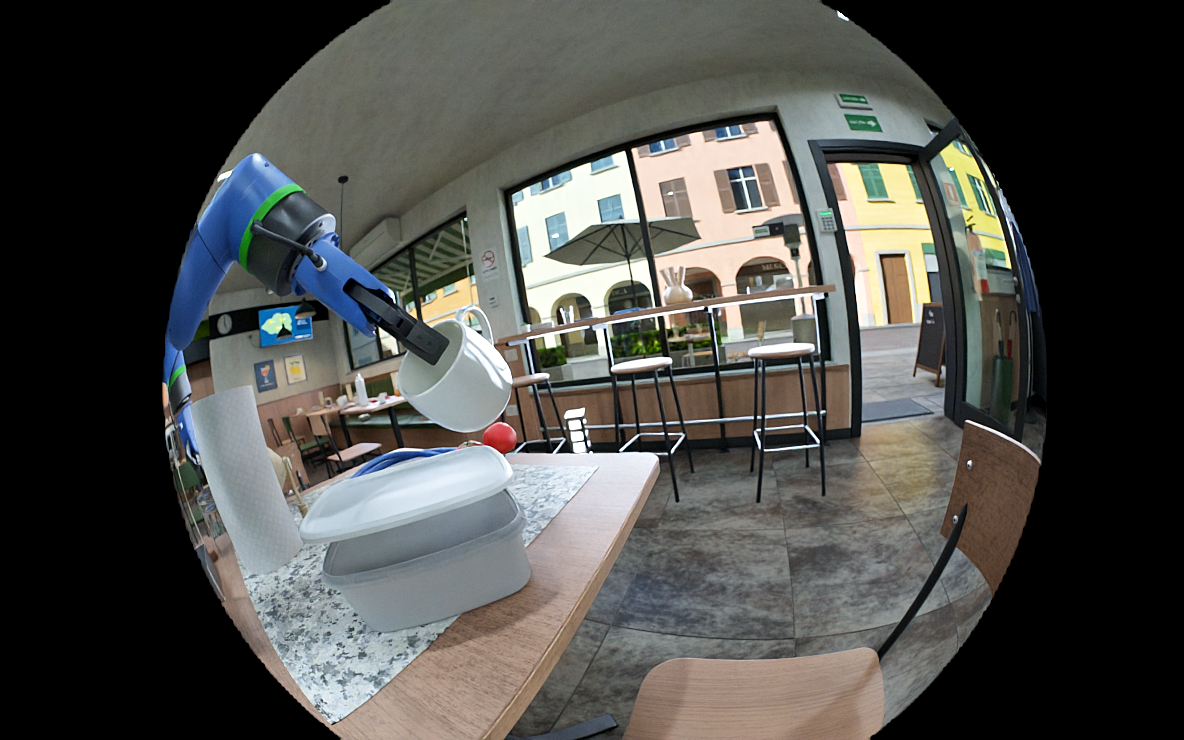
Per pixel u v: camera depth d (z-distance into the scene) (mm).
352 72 808
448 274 4531
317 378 3952
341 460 1767
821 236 1694
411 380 300
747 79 1541
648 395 2384
